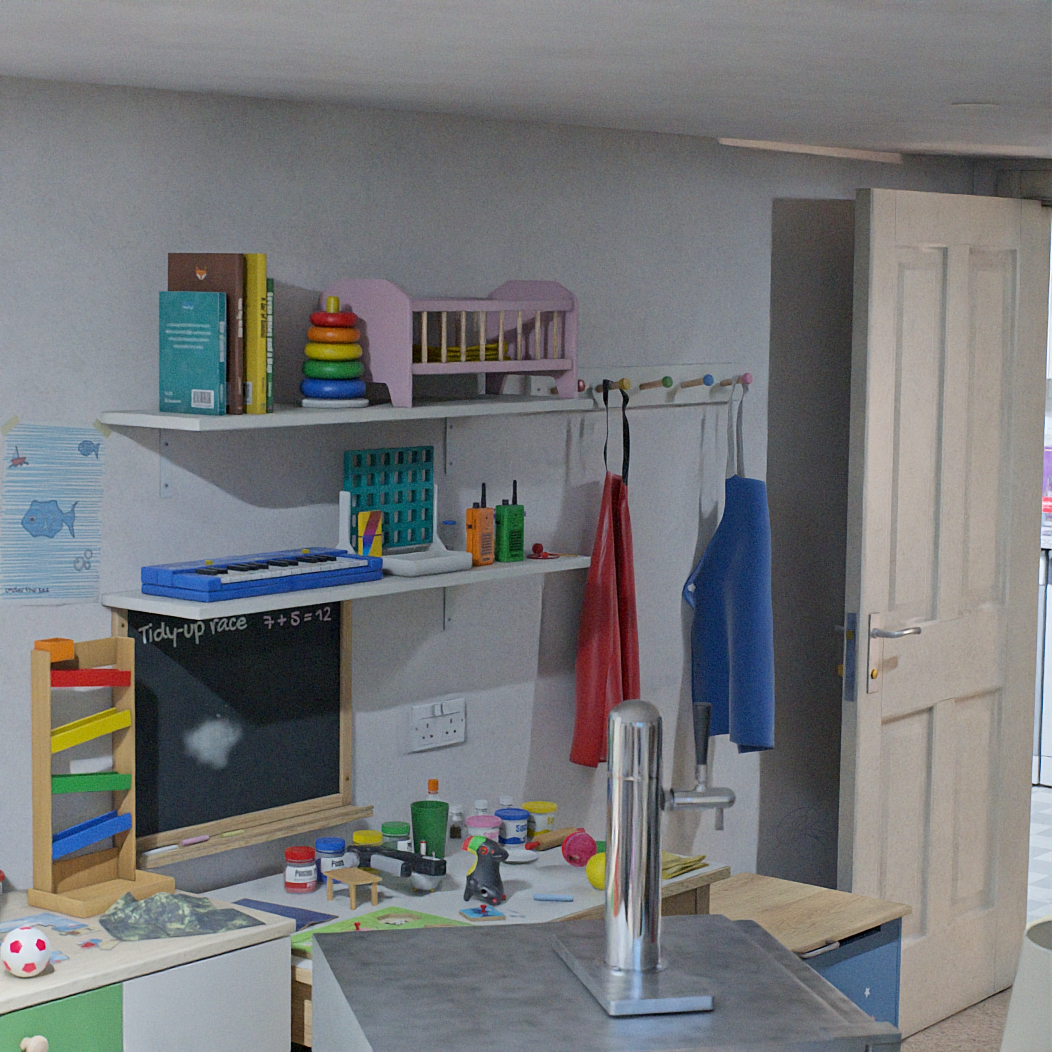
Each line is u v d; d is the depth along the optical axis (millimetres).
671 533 5202
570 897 4162
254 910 3778
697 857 4418
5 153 3775
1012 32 2893
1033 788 8577
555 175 4810
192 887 4203
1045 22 2773
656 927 3257
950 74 3508
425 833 4427
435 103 4281
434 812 4421
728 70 3502
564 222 4843
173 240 4055
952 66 3375
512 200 4716
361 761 4509
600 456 4991
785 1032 3071
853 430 5367
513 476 4783
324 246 4330
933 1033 5778
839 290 5636
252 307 3926
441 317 4540
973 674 5850
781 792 5611
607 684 4896
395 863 4125
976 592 5859
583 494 4958
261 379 3934
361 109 4375
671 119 4637
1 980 3385
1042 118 4435
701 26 2883
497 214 4685
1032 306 5953
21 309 3823
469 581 4338
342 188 4354
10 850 3889
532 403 4434
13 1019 3320
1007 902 6092
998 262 5827
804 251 5511
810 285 5541
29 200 3818
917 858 5727
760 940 3535
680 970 3262
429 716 4631
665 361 5138
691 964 3370
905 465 5522
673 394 5138
